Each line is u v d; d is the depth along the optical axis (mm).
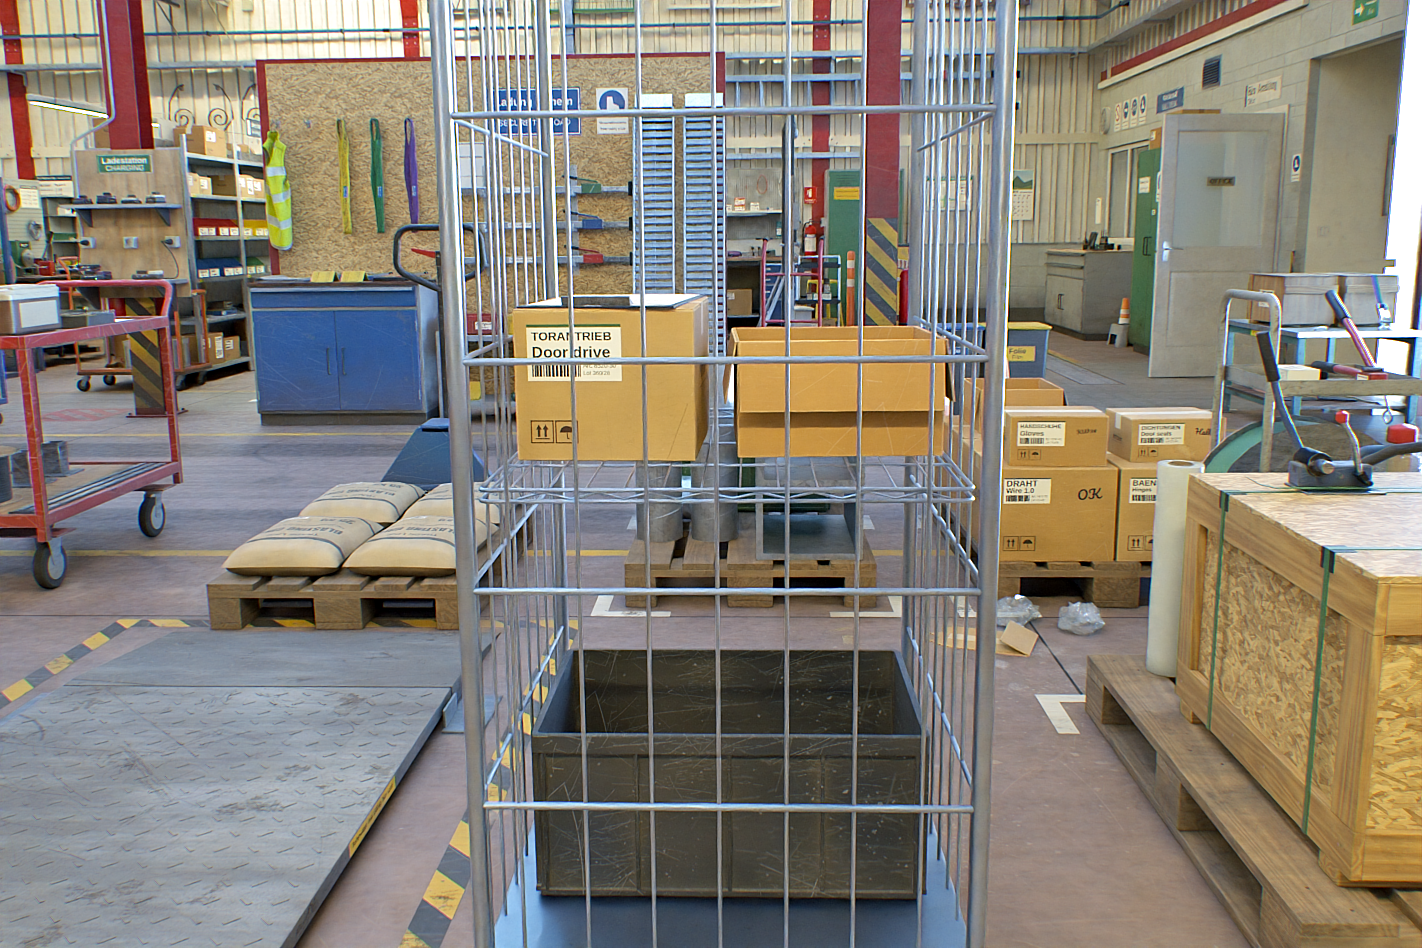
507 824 2491
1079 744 2849
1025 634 3571
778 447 1793
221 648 3502
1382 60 9085
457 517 1577
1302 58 9225
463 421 1556
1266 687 2255
